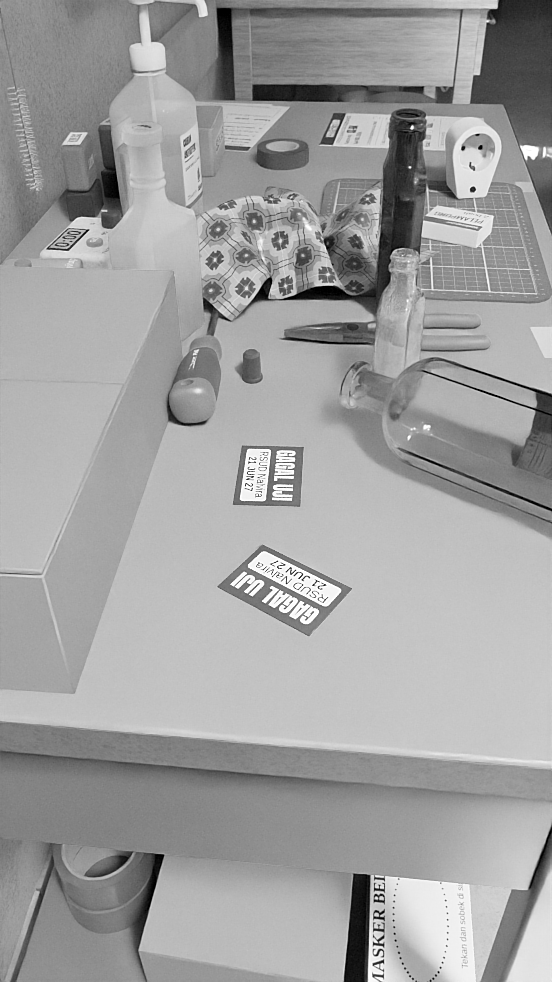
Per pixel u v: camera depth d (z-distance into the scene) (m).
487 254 0.797
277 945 0.812
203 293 0.705
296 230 0.728
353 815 0.465
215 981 0.827
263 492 0.525
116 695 0.406
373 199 0.794
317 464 0.548
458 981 0.776
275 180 0.974
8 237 0.851
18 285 0.570
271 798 0.463
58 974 0.873
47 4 0.916
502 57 4.906
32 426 0.437
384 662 0.420
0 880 0.924
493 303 0.723
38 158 0.915
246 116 1.176
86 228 0.816
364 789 0.448
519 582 0.462
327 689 0.407
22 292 0.561
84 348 0.501
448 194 0.923
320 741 0.385
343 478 0.536
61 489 0.396
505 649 0.425
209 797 0.470
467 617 0.442
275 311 0.717
